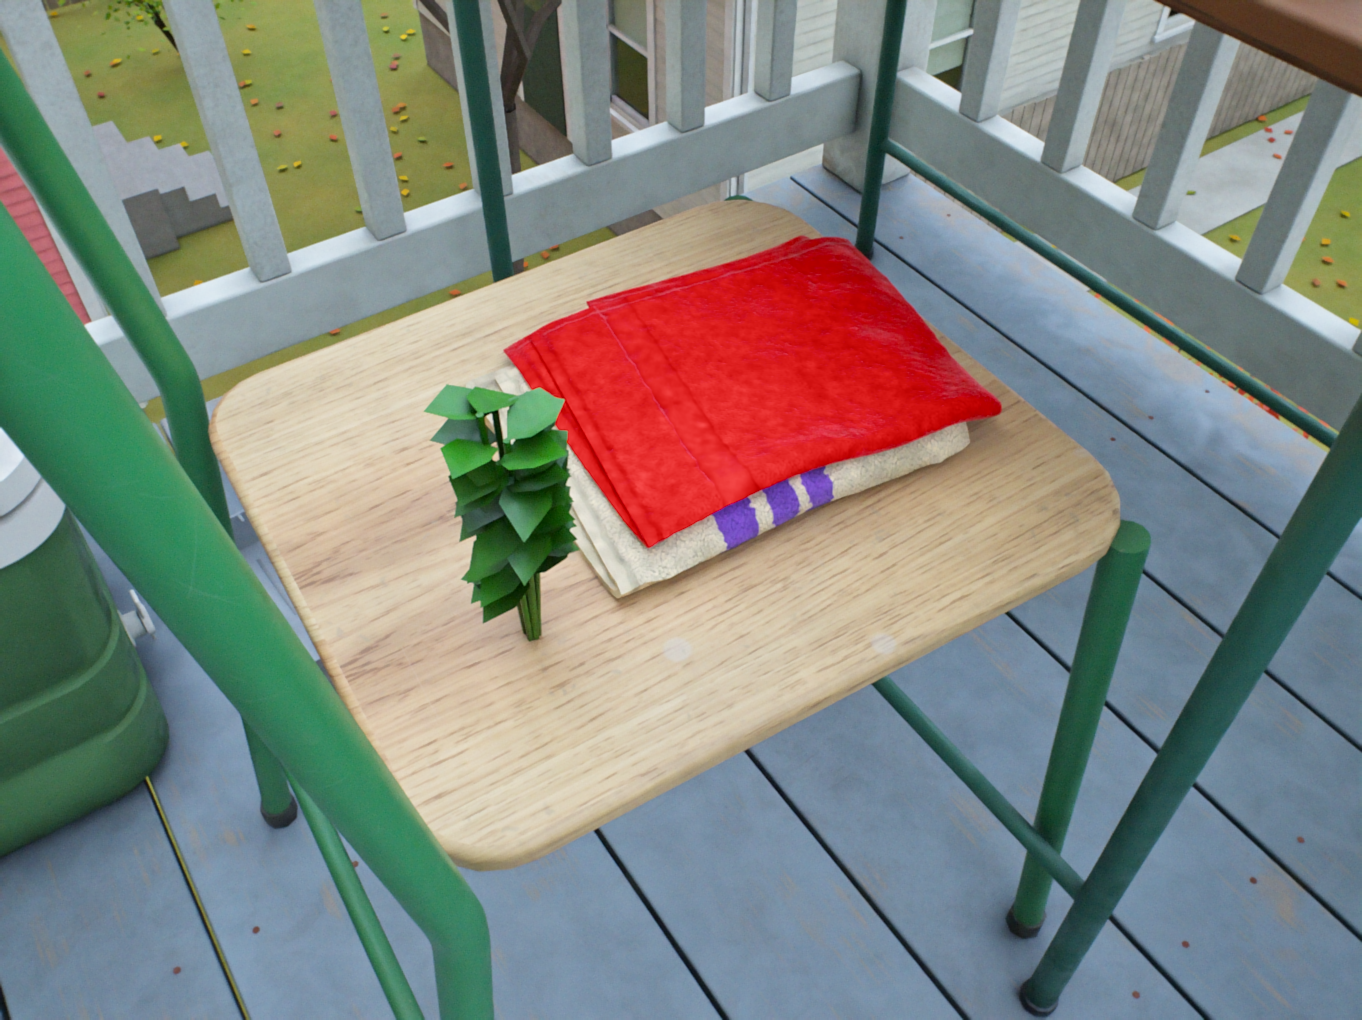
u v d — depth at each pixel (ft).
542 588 1.781
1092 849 3.093
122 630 2.975
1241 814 3.160
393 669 1.683
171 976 2.879
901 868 3.060
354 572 1.804
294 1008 2.826
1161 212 3.993
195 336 3.842
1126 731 3.334
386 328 2.202
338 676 1.679
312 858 3.085
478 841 1.503
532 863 3.074
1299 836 3.115
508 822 1.521
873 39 4.690
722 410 1.926
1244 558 3.763
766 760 3.276
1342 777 3.233
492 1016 1.578
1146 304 4.201
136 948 2.926
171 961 2.904
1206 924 2.956
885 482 1.928
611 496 1.844
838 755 3.286
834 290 2.143
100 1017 2.814
